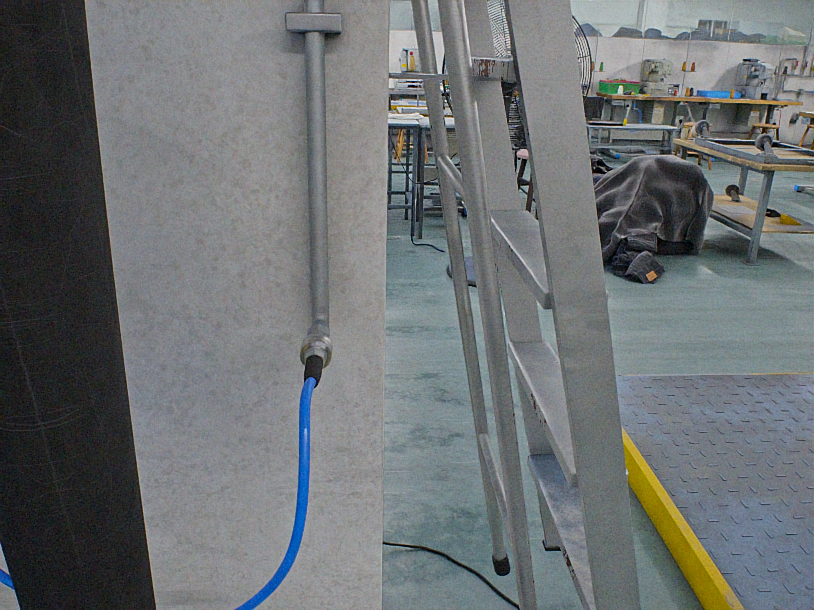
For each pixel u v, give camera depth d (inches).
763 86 330.22
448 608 57.98
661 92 310.03
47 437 10.89
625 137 325.98
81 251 10.48
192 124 21.57
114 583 12.59
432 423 87.15
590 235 27.07
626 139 334.53
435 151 40.65
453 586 60.44
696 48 321.80
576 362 29.14
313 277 22.64
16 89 9.05
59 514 11.45
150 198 22.35
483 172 27.34
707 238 180.13
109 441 11.79
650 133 325.96
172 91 21.17
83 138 10.18
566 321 28.40
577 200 26.51
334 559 28.33
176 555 27.78
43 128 9.47
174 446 25.87
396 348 108.78
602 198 163.65
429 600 58.80
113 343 11.60
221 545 27.72
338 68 21.23
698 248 161.58
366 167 22.42
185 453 26.01
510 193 43.13
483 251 28.35
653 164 162.40
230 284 23.62
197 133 21.69
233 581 28.46
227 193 22.45
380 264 23.68
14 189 9.42
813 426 83.56
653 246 149.28
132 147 21.72
